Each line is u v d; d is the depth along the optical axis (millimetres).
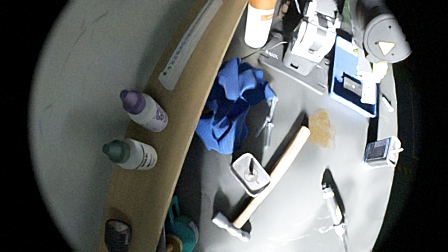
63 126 136
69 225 147
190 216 384
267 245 361
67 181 149
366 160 387
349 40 508
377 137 418
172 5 265
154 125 234
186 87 283
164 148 260
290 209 383
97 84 175
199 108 274
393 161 299
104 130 212
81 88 151
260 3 330
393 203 1078
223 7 330
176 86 284
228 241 367
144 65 263
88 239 188
